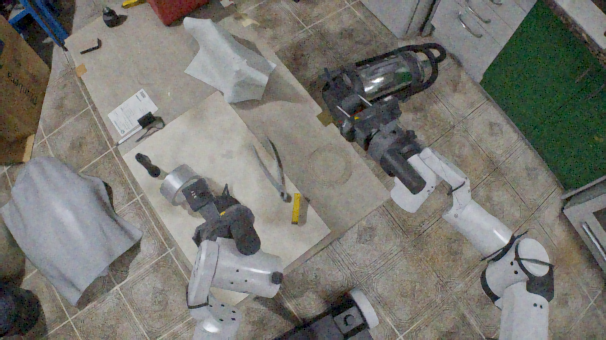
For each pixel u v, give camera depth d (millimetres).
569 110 1609
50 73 2190
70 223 1698
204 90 1252
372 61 2028
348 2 2368
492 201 1977
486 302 1810
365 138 808
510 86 1891
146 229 1903
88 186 1816
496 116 2138
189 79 1265
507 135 2101
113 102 1236
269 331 1764
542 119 1809
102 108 1229
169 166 1165
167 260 1857
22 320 1536
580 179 1763
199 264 524
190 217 1118
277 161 1166
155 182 1149
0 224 1690
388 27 2244
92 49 1296
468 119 2126
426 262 1875
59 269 1644
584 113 1532
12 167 1990
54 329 1721
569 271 1853
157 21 1342
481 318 1784
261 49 1304
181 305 1791
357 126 823
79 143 2043
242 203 1134
